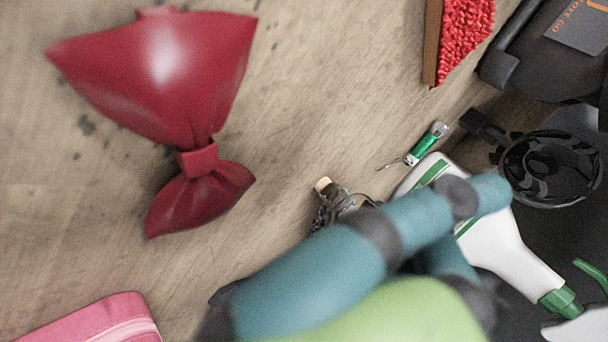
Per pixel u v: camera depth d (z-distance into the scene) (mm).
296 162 213
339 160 251
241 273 288
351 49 168
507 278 341
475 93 340
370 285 72
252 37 119
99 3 89
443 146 407
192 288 248
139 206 152
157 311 239
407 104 256
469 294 76
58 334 168
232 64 112
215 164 139
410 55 208
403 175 387
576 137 300
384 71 202
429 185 102
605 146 373
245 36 115
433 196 97
